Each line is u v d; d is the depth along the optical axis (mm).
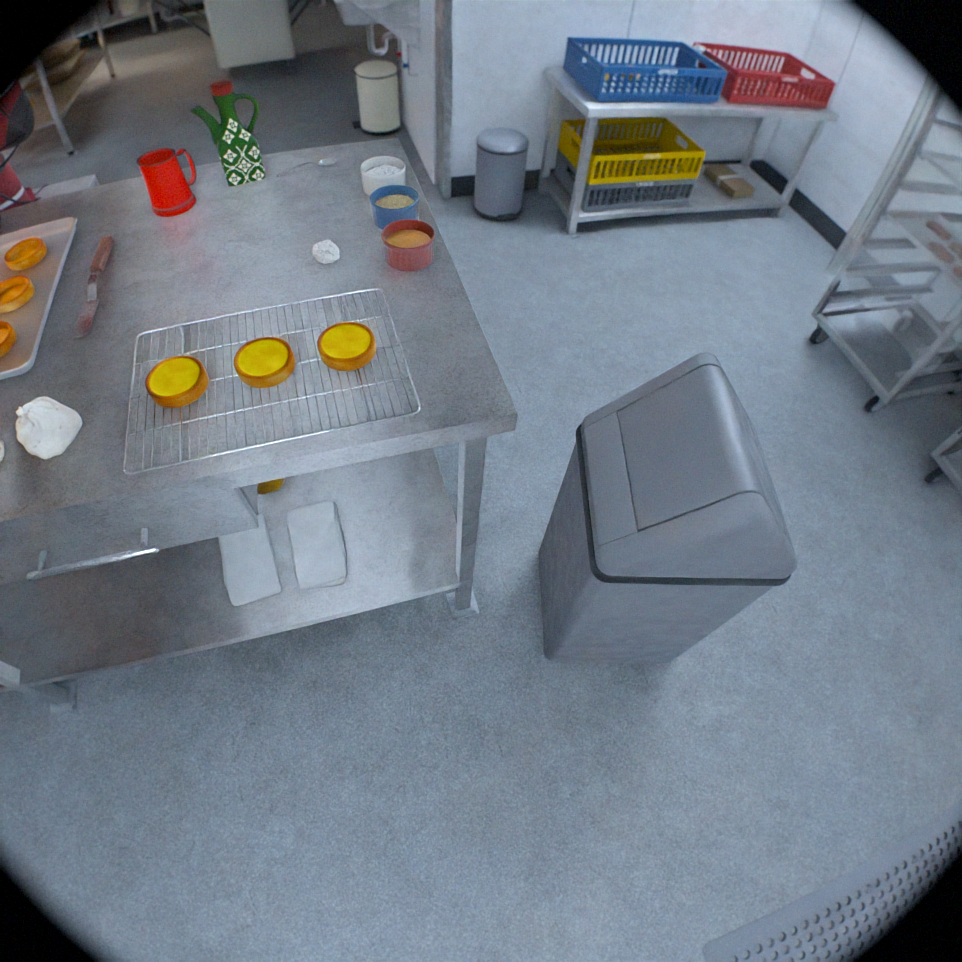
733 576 924
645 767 1312
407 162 1149
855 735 1357
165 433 716
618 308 2282
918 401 2080
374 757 1303
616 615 1106
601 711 1386
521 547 1639
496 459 1818
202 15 3503
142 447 702
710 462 825
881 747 1337
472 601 1534
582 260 2463
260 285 895
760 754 1331
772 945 1072
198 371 729
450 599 1535
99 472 677
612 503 939
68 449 695
